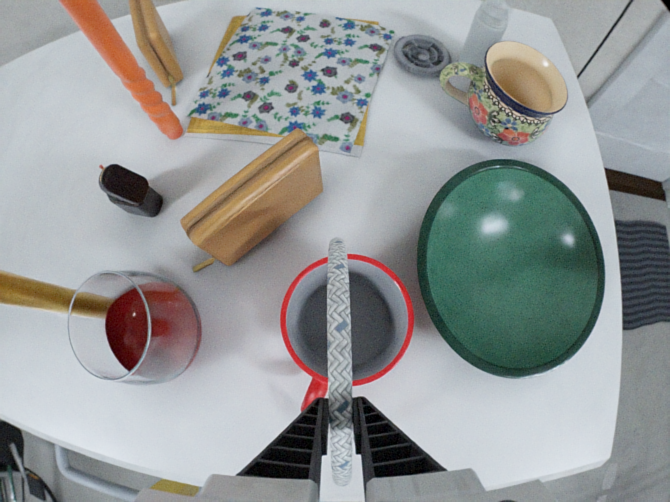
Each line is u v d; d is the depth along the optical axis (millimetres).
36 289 199
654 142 951
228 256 300
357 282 316
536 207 303
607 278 314
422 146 345
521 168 286
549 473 281
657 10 349
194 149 353
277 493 74
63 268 336
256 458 96
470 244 314
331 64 363
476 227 314
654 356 1079
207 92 363
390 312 298
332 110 351
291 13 383
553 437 288
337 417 140
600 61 568
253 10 388
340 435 140
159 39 294
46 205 352
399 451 103
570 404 293
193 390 310
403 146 346
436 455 292
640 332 1104
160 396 310
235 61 370
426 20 379
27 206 354
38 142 371
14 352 320
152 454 299
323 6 387
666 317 1095
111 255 336
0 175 367
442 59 362
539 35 375
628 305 1121
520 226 314
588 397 293
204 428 303
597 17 449
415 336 313
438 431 297
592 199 331
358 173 342
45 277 335
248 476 85
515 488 60
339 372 141
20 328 325
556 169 338
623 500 962
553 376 300
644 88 690
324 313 316
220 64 370
